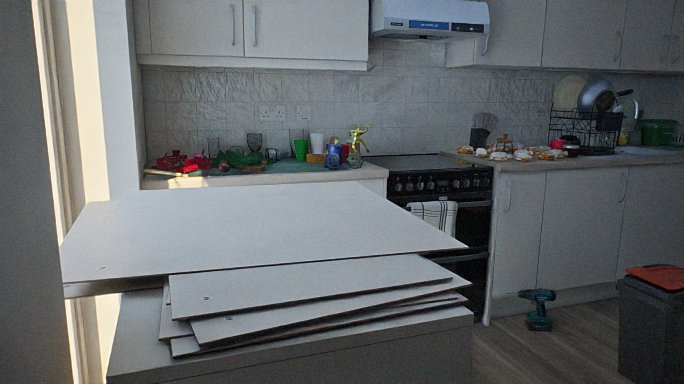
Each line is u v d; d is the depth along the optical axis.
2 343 0.365
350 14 2.328
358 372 0.530
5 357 0.370
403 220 0.897
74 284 0.637
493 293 2.614
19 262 0.415
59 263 0.551
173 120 2.443
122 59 1.691
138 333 0.516
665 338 1.961
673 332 1.961
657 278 2.018
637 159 2.757
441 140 2.985
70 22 1.619
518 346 2.433
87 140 1.703
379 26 2.292
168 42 2.084
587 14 2.795
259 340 0.494
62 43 1.622
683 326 1.997
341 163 2.358
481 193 2.478
